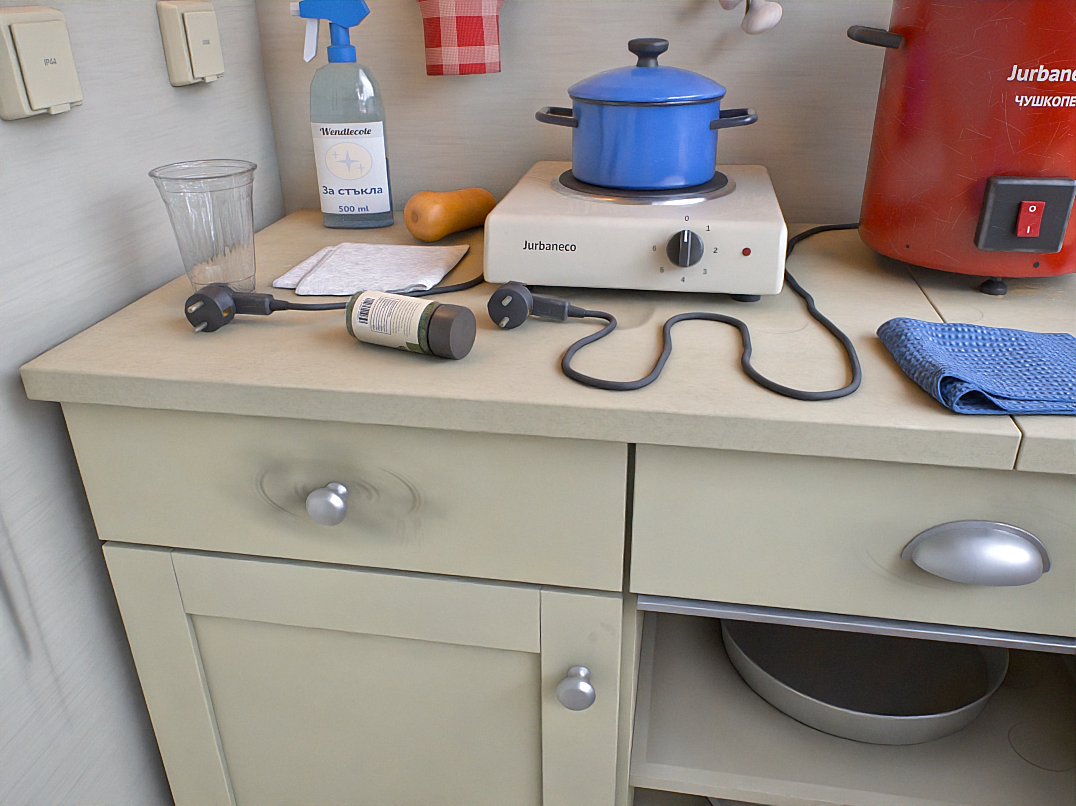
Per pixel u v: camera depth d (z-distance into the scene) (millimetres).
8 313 712
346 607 779
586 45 1026
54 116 748
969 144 760
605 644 744
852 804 830
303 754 889
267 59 1100
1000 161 753
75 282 788
